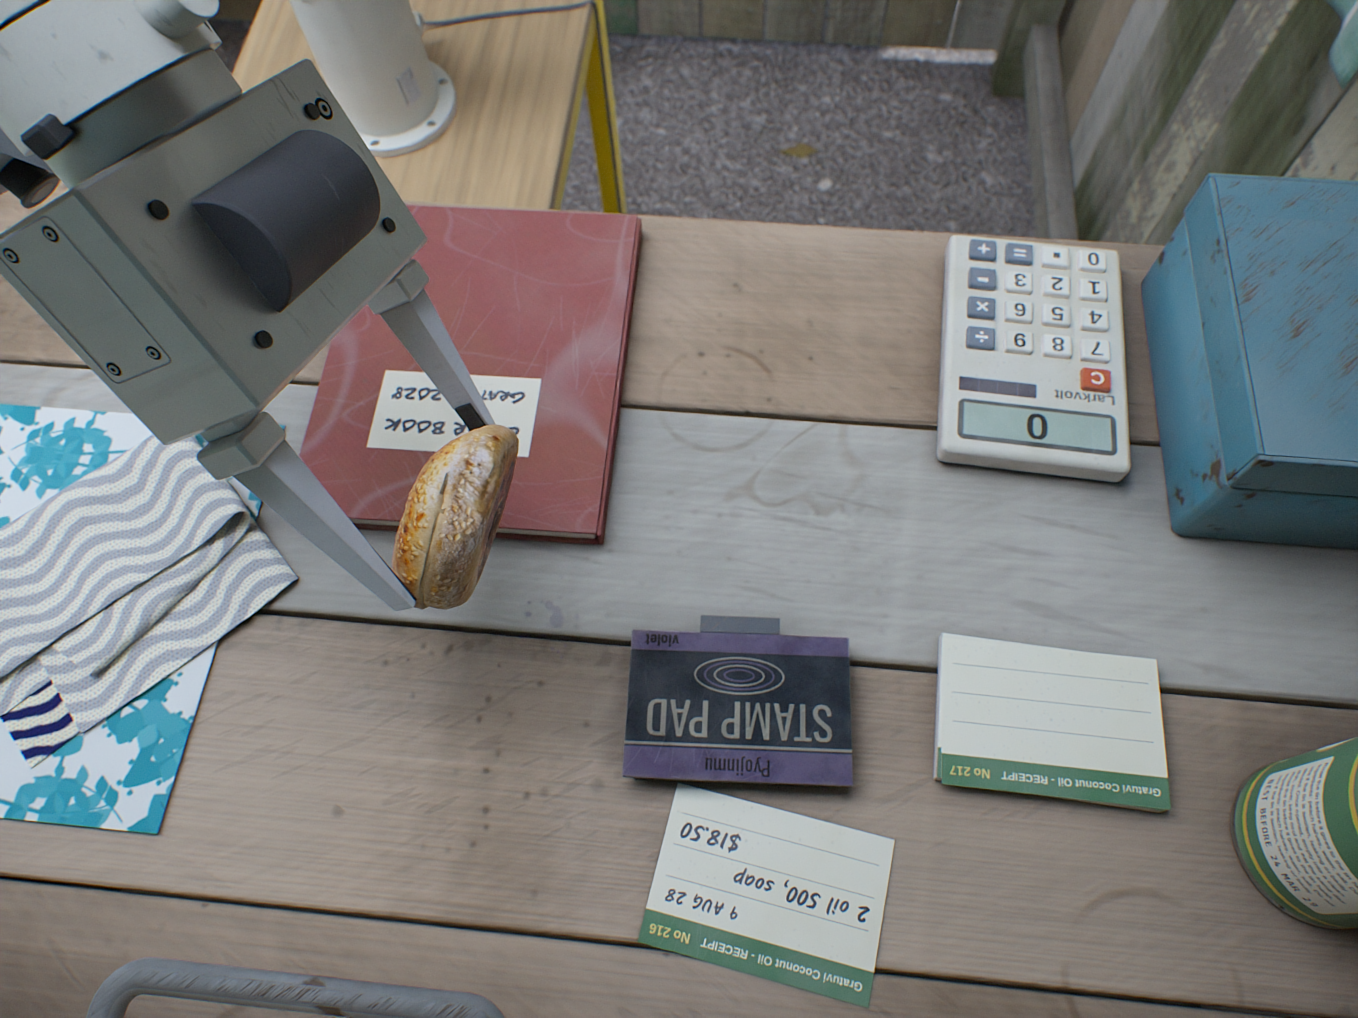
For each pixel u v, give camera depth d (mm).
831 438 547
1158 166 1279
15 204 636
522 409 541
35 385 575
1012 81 1913
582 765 473
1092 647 492
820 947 435
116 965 439
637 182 1876
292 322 325
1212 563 510
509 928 443
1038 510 525
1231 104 1093
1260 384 450
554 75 901
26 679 493
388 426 538
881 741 474
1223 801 459
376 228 372
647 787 468
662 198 1857
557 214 601
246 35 2080
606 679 491
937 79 1975
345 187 335
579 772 471
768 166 1885
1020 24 1796
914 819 458
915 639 496
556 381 548
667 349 575
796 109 1949
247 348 306
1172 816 456
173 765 475
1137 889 443
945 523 523
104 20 278
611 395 543
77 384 575
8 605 505
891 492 532
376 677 494
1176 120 1234
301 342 327
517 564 519
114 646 493
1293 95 961
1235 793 460
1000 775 458
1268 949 431
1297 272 476
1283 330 462
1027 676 478
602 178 1214
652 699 470
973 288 564
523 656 497
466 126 876
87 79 280
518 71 904
